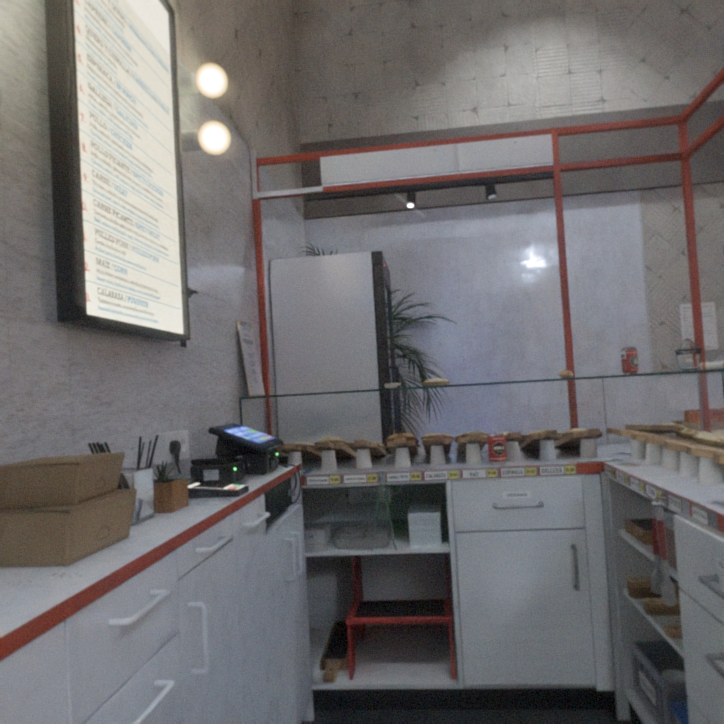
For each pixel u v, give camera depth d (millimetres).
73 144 1317
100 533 1113
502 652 2246
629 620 2180
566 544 2232
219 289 2445
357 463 2476
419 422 4169
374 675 2384
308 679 2271
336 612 2892
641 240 4039
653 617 1904
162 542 1161
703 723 1454
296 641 2127
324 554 2368
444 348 4165
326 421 3173
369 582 2879
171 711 1148
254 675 1648
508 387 4110
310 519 2919
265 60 3420
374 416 3146
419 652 2567
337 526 2791
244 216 2853
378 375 3164
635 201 4054
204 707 1302
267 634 1790
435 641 2669
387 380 3144
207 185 2382
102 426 1522
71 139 1319
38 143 1336
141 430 1723
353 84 4282
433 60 4223
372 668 2445
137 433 1699
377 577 2876
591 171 4057
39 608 818
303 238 4226
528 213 4129
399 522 2799
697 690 1477
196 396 2139
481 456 2629
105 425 1536
